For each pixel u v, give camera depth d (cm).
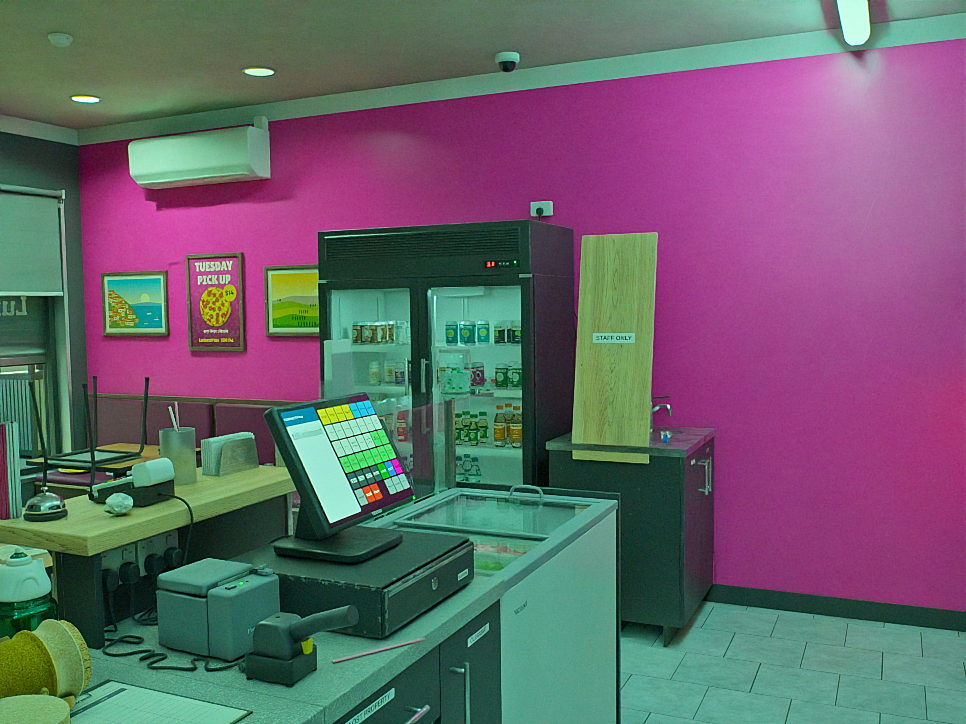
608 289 421.7
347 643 176.0
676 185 467.8
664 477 407.6
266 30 415.4
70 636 144.0
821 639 418.8
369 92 532.5
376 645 174.8
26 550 312.8
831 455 444.7
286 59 464.8
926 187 418.9
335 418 202.6
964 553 422.5
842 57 430.3
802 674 379.8
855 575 443.6
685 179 465.7
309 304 568.0
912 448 429.0
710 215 461.6
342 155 551.8
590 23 412.4
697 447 425.6
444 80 510.3
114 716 144.1
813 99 437.0
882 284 429.7
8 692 134.2
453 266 449.2
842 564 445.9
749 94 449.4
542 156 497.6
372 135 542.0
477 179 515.0
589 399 419.9
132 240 628.8
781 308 450.0
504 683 221.7
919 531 430.1
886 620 438.3
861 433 438.2
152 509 192.4
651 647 413.0
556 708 256.7
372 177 544.0
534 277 437.5
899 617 435.7
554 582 253.4
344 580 180.4
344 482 194.3
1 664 135.4
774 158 446.5
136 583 194.2
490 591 208.9
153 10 384.3
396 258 462.6
